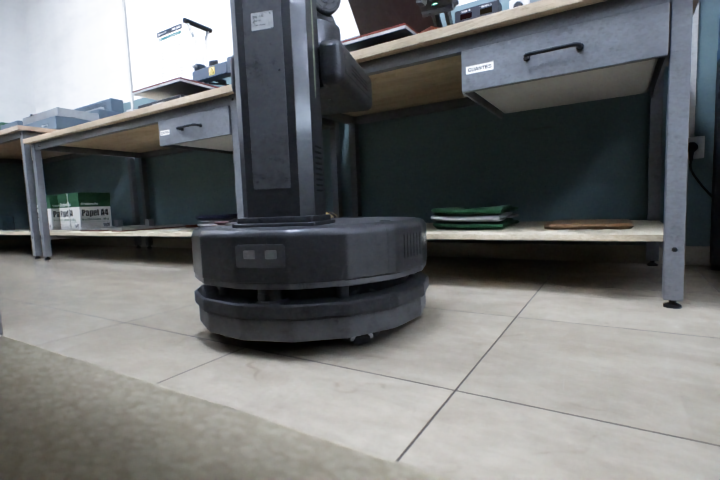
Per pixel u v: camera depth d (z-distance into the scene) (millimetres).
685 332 858
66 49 3948
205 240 841
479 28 1187
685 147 993
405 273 867
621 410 558
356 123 2296
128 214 3672
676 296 1029
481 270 1703
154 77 3297
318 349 840
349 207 2454
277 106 806
